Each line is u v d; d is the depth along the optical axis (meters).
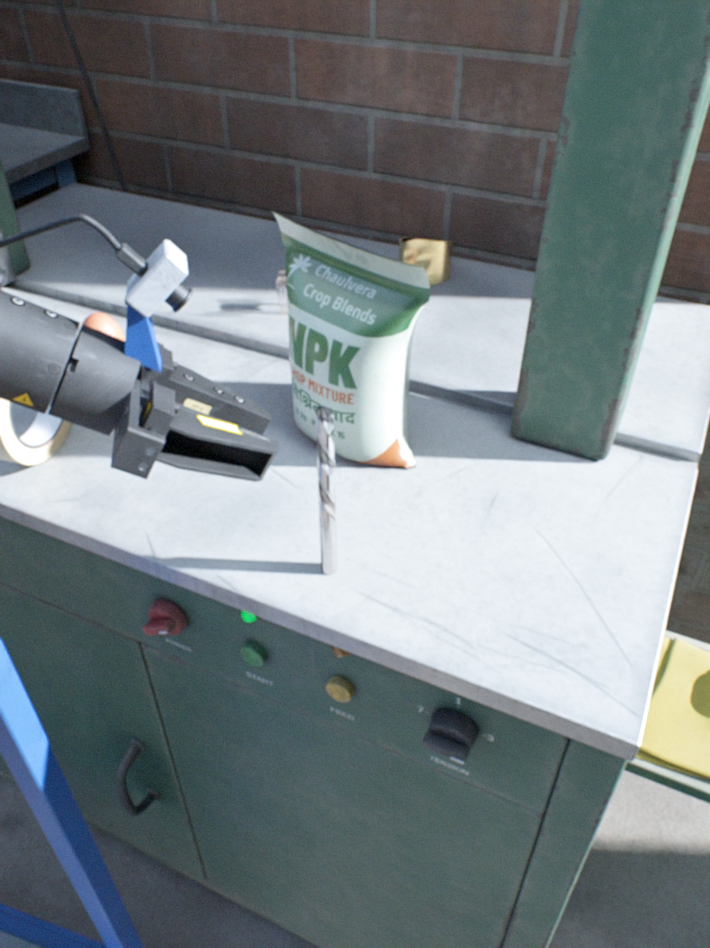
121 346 0.451
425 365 0.813
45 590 0.755
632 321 0.597
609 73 0.506
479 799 0.634
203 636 0.673
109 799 1.046
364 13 0.986
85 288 0.947
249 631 0.635
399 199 1.114
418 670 0.531
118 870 1.192
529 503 0.648
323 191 1.159
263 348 0.856
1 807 1.268
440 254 0.939
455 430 0.726
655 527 0.626
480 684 0.512
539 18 0.906
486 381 0.790
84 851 0.751
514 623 0.550
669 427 0.730
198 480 0.670
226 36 1.083
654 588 0.576
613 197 0.550
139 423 0.450
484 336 0.859
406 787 0.674
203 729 0.785
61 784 0.685
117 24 1.145
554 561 0.597
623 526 0.627
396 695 0.597
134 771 0.942
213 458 0.475
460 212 1.086
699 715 0.861
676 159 0.519
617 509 0.642
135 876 1.185
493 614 0.557
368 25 0.993
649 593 0.572
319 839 0.821
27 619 0.814
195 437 0.439
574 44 0.507
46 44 1.218
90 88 1.141
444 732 0.569
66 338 0.431
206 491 0.659
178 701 0.772
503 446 0.707
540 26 0.910
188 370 0.519
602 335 0.614
